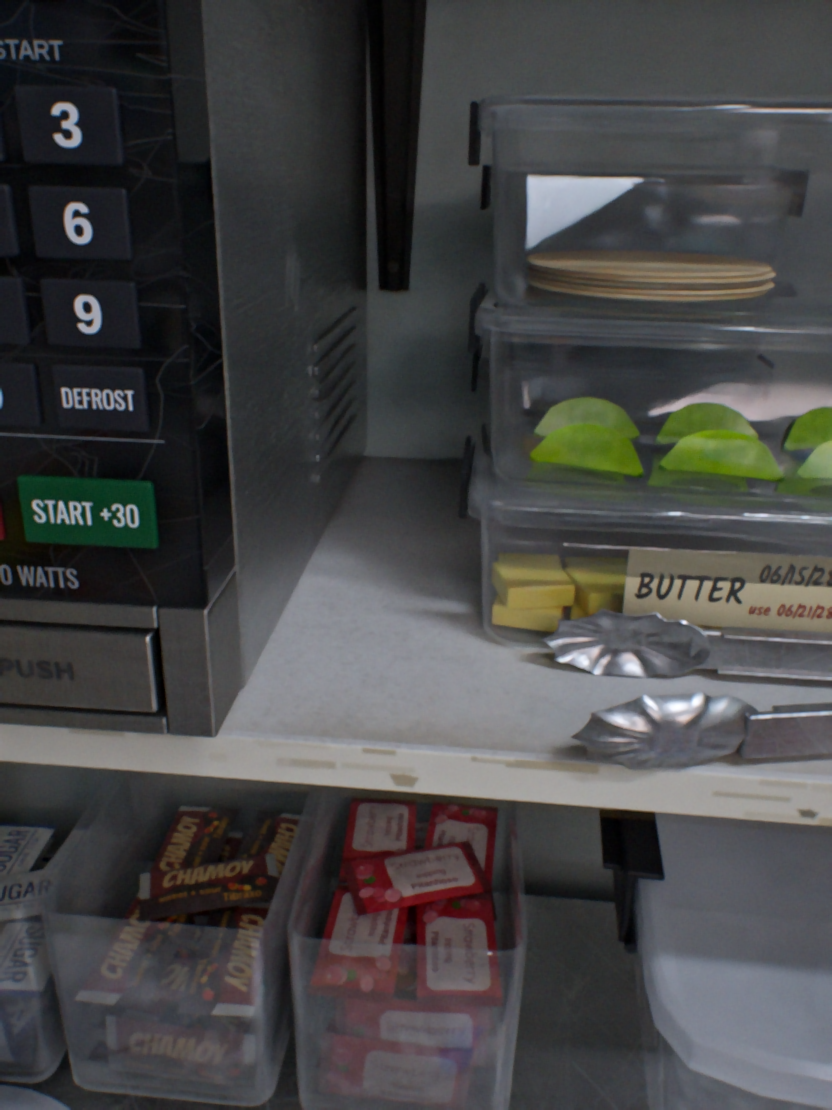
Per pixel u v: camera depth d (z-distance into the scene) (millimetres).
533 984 660
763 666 399
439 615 457
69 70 250
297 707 377
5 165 261
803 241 621
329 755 356
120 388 280
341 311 532
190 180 269
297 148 401
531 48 595
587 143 612
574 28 589
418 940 574
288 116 382
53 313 273
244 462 342
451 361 673
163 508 295
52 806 861
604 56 593
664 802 348
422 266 651
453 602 470
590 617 395
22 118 254
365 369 639
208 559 304
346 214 532
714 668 401
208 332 292
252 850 673
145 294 271
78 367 279
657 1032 626
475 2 589
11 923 634
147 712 327
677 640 401
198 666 315
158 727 325
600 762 347
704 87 593
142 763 366
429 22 595
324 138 458
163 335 275
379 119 616
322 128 452
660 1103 580
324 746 354
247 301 335
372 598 473
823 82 586
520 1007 642
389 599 472
